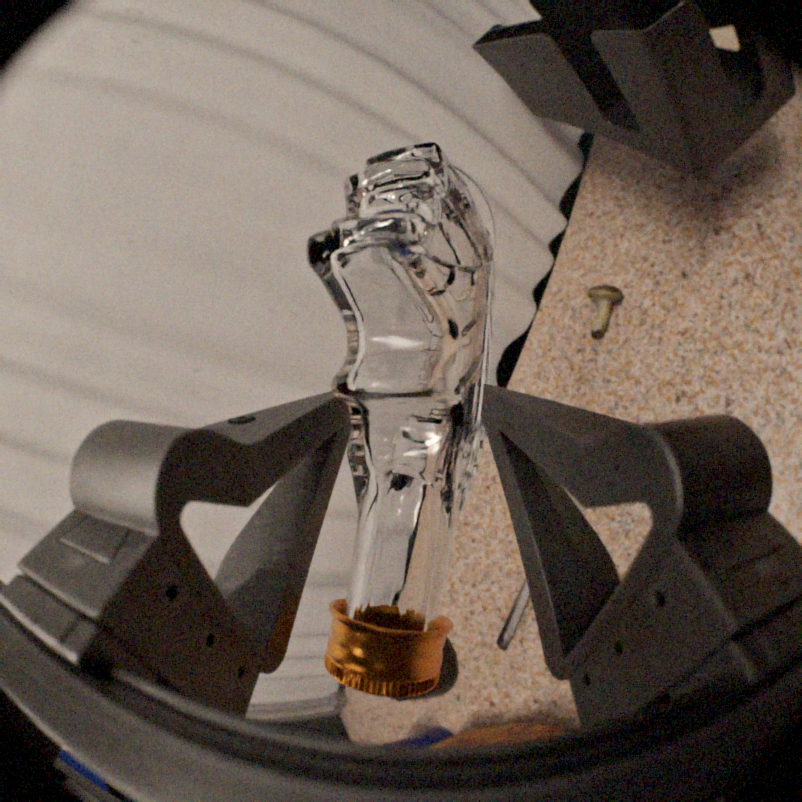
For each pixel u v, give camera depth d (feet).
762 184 0.493
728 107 0.272
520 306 1.223
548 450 0.181
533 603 0.188
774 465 0.451
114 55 0.366
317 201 0.803
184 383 0.825
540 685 0.746
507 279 1.194
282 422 0.197
